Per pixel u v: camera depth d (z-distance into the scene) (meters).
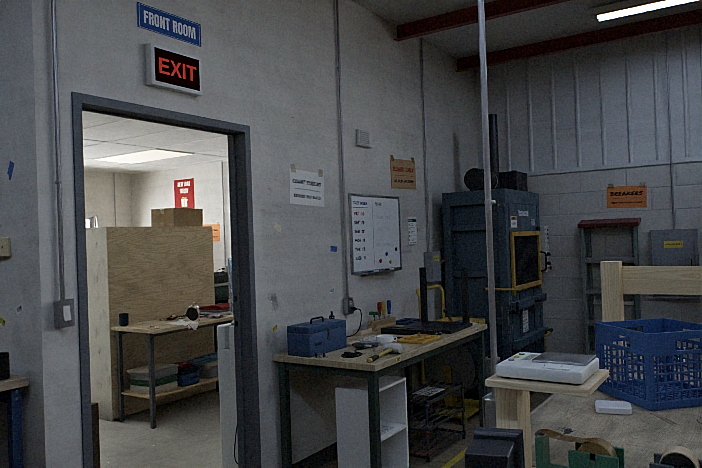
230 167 3.541
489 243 1.723
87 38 2.679
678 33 5.383
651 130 5.511
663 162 5.443
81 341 2.595
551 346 6.016
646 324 2.587
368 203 4.550
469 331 4.258
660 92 5.467
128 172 9.300
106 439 4.675
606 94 5.716
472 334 4.372
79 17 2.650
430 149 5.480
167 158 7.988
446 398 4.911
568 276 5.919
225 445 3.899
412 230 5.134
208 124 3.243
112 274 5.187
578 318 5.872
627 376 2.349
